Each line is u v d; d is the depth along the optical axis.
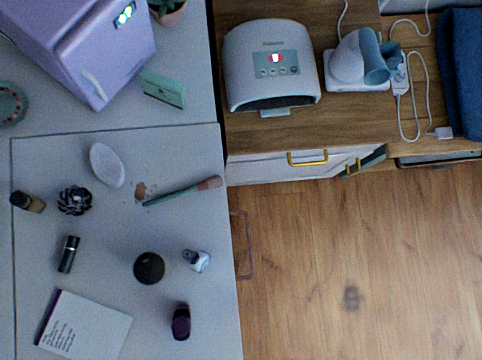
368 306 1.647
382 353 1.623
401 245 1.697
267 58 0.984
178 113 0.919
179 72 0.934
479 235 1.732
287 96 1.071
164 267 0.720
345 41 0.954
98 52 0.724
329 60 1.050
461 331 1.663
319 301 1.633
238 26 1.023
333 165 1.406
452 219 1.732
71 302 0.832
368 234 1.692
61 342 0.819
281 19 1.023
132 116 0.910
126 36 0.767
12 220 0.860
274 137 1.055
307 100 1.074
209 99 0.930
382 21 1.322
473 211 1.746
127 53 0.816
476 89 1.253
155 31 0.945
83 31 0.658
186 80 0.933
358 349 1.618
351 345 1.618
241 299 1.609
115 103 0.911
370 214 1.706
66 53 0.653
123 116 0.908
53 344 0.818
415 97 1.291
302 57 1.006
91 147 0.860
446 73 1.287
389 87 1.103
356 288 1.654
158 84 0.826
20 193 0.774
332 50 1.074
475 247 1.722
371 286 1.660
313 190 1.701
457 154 1.403
